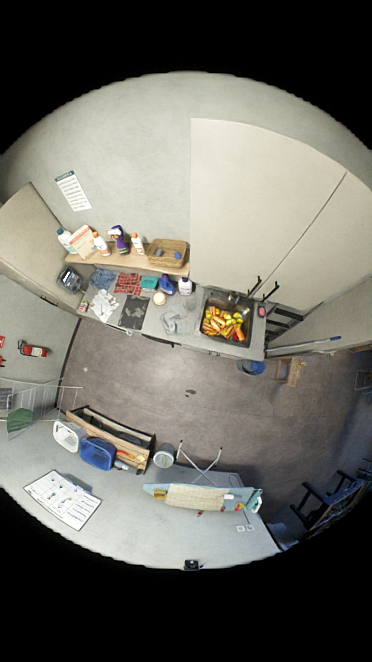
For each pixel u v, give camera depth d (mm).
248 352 1160
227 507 665
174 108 164
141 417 1739
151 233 857
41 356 1342
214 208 340
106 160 374
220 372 1957
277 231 343
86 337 2120
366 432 1242
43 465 549
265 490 1222
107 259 914
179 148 334
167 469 1303
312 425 1579
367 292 534
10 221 368
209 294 1329
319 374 1871
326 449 1352
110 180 488
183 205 617
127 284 1379
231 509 649
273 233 356
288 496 1080
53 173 362
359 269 294
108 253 907
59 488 422
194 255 564
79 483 611
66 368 1933
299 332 1324
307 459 1350
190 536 354
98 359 2005
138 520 453
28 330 1191
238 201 299
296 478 1229
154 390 1875
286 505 981
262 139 130
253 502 640
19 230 466
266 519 890
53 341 1646
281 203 258
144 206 653
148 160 393
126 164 408
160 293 1260
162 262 826
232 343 1185
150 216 719
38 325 1345
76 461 871
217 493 744
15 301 952
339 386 1756
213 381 1917
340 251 288
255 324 1242
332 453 1286
